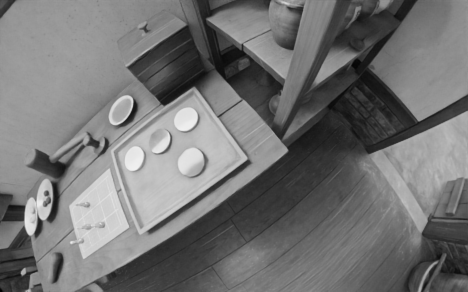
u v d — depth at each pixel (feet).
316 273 2.621
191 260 3.004
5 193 0.962
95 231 0.943
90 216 0.991
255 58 1.071
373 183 3.105
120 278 2.861
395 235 2.553
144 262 3.023
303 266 2.724
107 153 1.188
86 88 1.260
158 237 0.917
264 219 3.193
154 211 0.955
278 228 3.092
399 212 2.725
